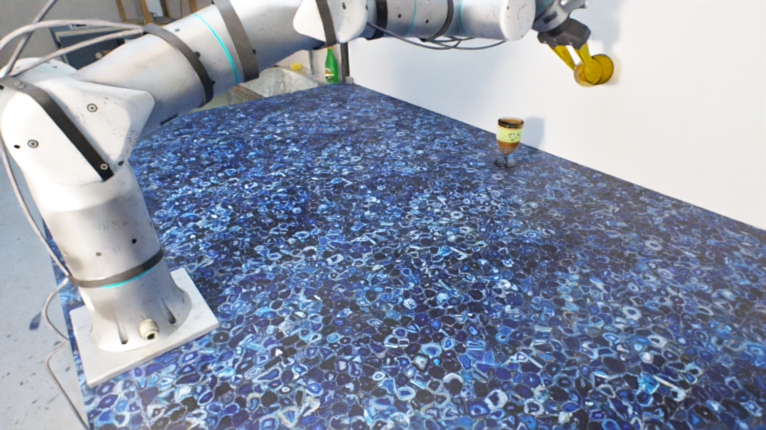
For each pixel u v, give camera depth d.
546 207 1.095
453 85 1.604
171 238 0.991
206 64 0.565
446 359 0.696
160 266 0.707
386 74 1.888
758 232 0.993
